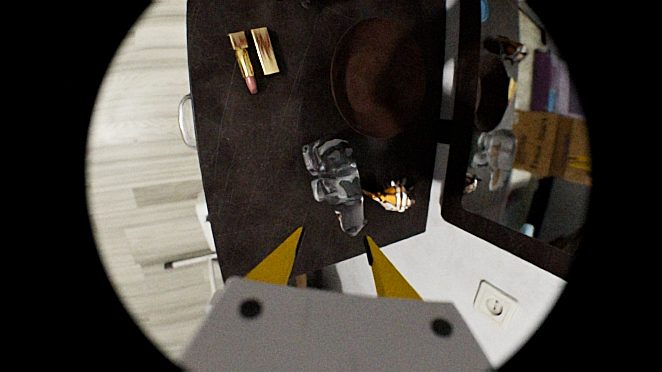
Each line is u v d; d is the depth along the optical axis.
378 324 0.057
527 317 0.344
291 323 0.053
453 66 0.439
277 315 0.055
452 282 0.505
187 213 0.989
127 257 0.891
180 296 1.054
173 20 0.774
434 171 0.522
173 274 1.015
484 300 0.420
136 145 0.827
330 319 0.056
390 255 0.716
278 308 0.057
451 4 0.412
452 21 0.420
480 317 0.440
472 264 0.454
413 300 0.068
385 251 0.738
